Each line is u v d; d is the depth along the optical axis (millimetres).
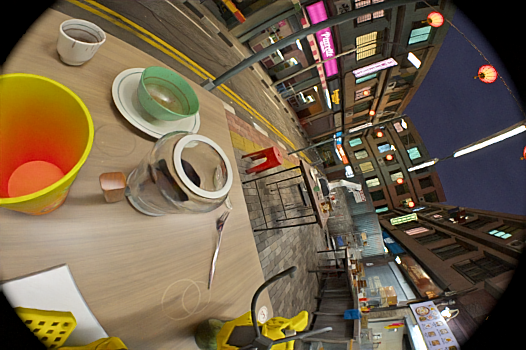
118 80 178
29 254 65
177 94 269
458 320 1280
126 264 142
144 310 131
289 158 4381
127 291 128
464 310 1396
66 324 54
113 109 182
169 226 210
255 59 1206
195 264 220
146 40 1126
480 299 1304
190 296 188
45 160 97
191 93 269
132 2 970
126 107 188
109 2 710
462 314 1342
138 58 236
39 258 72
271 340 73
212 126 391
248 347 68
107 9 710
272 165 1877
